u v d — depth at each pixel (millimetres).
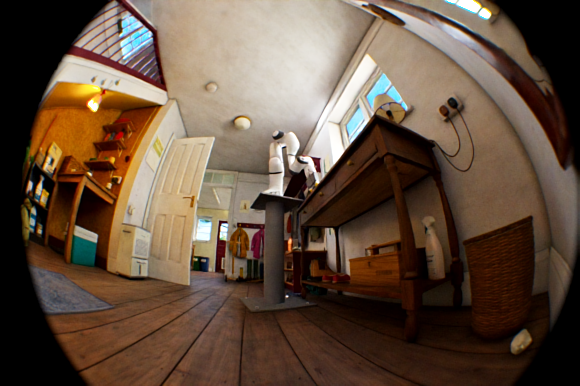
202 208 6064
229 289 1670
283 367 296
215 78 1646
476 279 250
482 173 438
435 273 479
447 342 240
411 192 865
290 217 3587
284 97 2090
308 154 2941
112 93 689
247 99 2064
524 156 219
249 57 1456
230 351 350
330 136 2082
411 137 643
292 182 2959
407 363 229
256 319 708
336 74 1734
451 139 586
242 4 789
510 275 151
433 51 527
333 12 945
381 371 231
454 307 437
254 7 853
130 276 920
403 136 645
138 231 1124
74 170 552
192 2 566
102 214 1007
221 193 4947
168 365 185
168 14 568
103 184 1091
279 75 1749
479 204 456
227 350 353
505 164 320
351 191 891
